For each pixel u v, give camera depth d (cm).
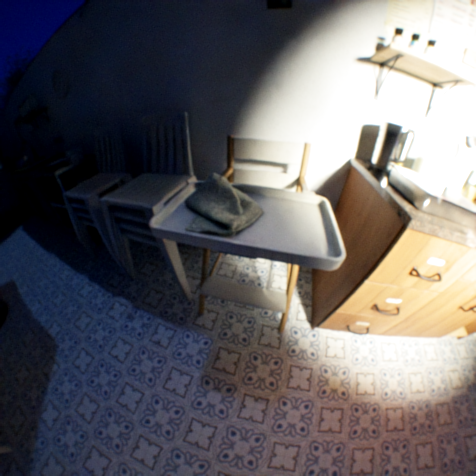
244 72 61.1
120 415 47.4
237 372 70.6
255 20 42.6
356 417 45.6
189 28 49.2
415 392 44.9
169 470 31.7
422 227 28.5
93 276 112.5
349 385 59.0
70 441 29.8
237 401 59.3
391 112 50.4
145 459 33.7
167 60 62.4
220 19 44.5
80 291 100.4
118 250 92.8
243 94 68.6
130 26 48.5
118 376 62.6
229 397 60.8
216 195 43.2
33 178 106.9
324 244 35.2
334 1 28.0
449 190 35.9
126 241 97.5
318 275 101.9
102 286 106.3
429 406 36.1
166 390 61.4
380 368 61.7
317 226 40.2
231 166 78.2
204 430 48.1
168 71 66.7
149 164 95.7
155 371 68.2
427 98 38.0
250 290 75.1
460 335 52.4
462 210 24.7
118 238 87.8
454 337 58.9
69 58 61.3
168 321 91.3
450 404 31.4
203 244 35.1
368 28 31.0
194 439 44.4
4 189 151.6
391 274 42.3
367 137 62.7
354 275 56.0
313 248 34.3
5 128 122.9
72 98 85.2
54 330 73.2
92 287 104.6
